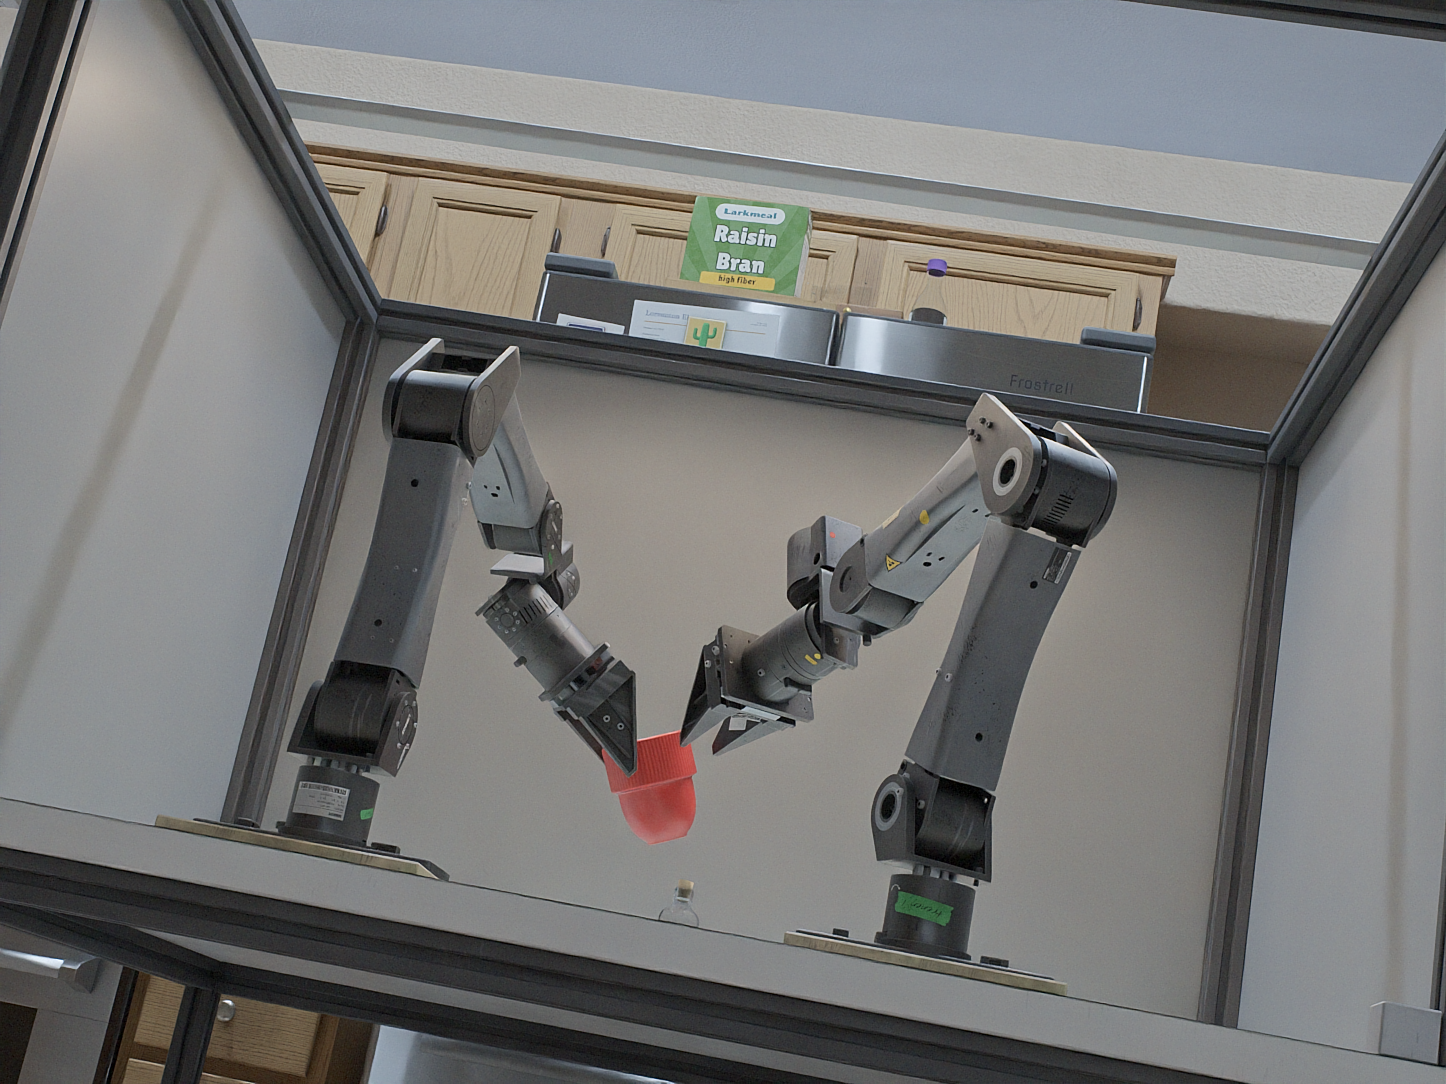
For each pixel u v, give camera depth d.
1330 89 5.516
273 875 1.448
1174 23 5.264
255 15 6.414
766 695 1.835
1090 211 2.086
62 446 1.872
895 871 2.442
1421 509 1.837
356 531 2.615
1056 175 3.727
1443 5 1.582
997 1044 1.390
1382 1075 1.358
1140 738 2.468
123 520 2.039
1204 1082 1.374
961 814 1.526
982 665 1.527
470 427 1.659
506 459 1.802
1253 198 3.678
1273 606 2.463
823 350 2.951
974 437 1.574
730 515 2.586
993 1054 1.389
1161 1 1.636
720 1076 2.351
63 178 1.787
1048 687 2.494
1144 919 2.406
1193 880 2.415
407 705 1.598
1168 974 2.386
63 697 1.963
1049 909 2.417
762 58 6.021
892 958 1.414
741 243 3.326
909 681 2.508
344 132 3.889
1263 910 2.281
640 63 6.242
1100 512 1.516
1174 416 3.744
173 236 2.050
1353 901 1.856
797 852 2.457
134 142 1.922
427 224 3.637
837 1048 1.397
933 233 3.551
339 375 2.635
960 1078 1.386
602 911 1.425
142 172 1.950
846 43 5.790
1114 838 2.436
